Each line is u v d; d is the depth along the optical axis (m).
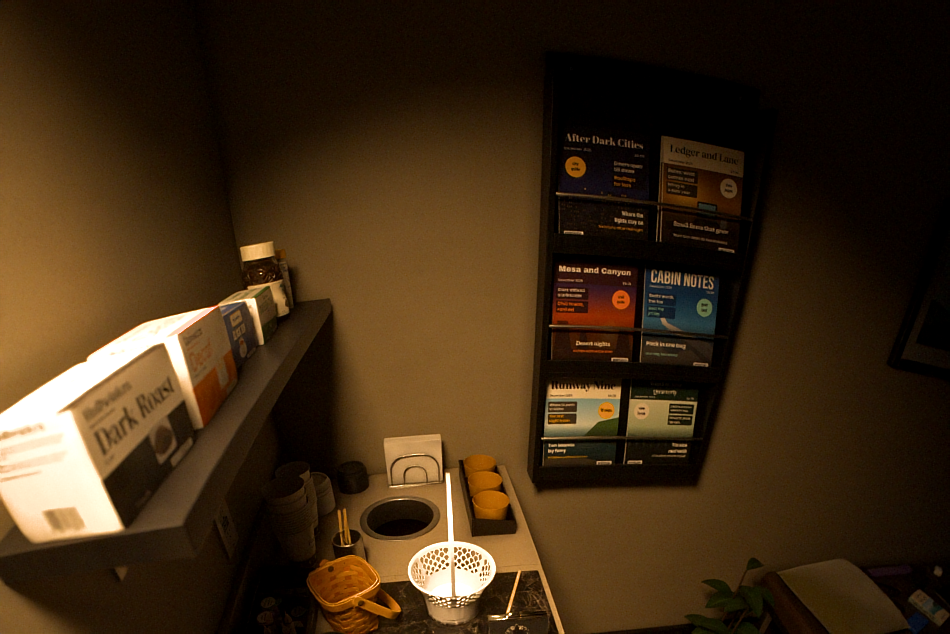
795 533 1.649
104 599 0.483
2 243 0.282
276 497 0.978
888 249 0.895
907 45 0.538
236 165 0.746
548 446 1.275
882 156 0.726
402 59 0.636
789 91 0.655
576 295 1.000
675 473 1.335
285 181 0.789
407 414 1.234
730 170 0.779
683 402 1.219
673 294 1.004
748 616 1.980
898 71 0.581
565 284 0.984
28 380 0.347
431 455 1.242
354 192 0.827
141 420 0.326
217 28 0.542
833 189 0.804
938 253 0.863
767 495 1.513
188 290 0.671
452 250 0.942
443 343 1.105
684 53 0.623
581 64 0.645
